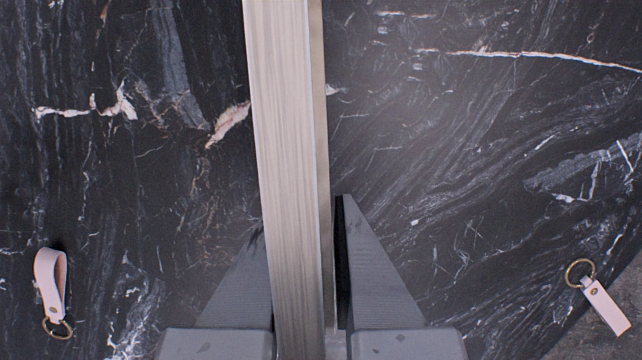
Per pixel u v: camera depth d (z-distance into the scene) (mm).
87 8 255
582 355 371
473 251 324
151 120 282
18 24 256
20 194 298
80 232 310
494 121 288
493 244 323
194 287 329
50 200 301
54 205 302
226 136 288
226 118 283
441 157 297
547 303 345
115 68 269
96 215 306
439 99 282
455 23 265
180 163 293
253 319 76
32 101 274
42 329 343
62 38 261
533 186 306
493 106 285
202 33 264
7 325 342
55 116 279
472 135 292
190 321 341
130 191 300
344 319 91
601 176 305
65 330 343
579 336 362
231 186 300
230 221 310
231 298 80
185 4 257
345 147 292
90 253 317
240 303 79
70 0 252
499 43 270
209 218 309
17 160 289
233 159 293
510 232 319
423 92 280
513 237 321
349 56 271
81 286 327
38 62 265
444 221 314
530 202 311
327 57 271
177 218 308
